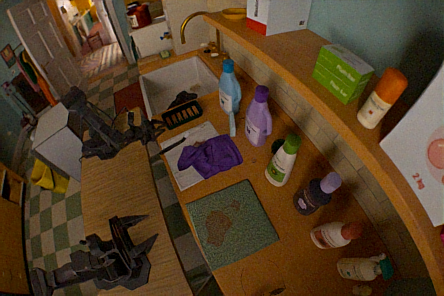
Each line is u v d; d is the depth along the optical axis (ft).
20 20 2.404
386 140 0.709
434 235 0.445
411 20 0.617
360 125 0.836
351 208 2.016
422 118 0.475
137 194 2.480
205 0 3.265
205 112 2.979
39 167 4.360
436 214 0.459
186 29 3.674
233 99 2.603
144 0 5.583
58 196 4.926
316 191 1.566
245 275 1.670
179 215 4.838
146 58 3.936
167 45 4.367
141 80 3.833
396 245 1.345
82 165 2.747
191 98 4.349
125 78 8.732
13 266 2.172
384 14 0.795
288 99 2.524
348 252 1.701
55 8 6.790
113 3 6.237
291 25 1.444
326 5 1.229
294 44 1.331
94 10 17.593
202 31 3.910
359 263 1.249
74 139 3.558
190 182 2.302
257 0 1.206
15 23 2.164
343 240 1.309
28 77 4.782
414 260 1.056
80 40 13.102
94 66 10.166
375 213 1.639
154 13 4.433
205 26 3.832
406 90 0.938
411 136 0.558
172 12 3.170
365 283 1.425
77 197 4.979
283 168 1.889
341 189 2.119
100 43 12.999
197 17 3.544
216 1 2.937
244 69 3.333
